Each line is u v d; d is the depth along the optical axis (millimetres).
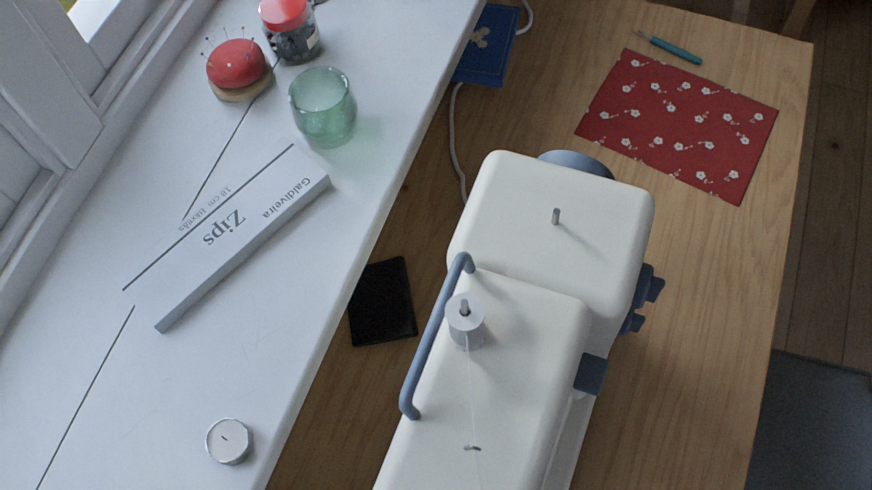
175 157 739
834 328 1562
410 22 801
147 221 705
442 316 500
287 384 617
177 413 612
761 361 794
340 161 720
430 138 969
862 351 1531
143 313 636
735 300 830
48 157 671
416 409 490
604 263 539
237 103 766
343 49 790
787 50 999
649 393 788
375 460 777
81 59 700
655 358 806
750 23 1994
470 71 950
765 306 824
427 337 491
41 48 606
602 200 564
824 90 1868
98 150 723
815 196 1720
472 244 555
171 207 711
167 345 642
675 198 899
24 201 672
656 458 755
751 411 769
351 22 808
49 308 669
